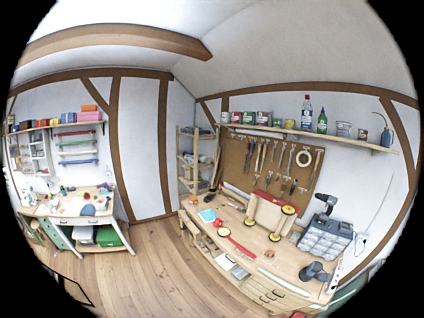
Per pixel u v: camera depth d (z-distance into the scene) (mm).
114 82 1089
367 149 316
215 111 1500
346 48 226
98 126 1071
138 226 1462
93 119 884
